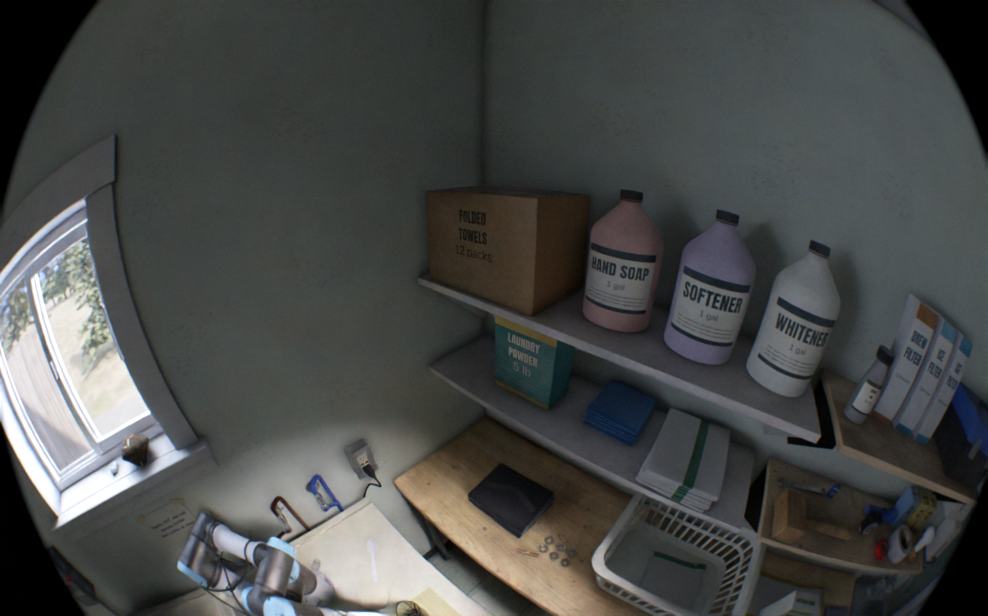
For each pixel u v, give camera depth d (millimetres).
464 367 997
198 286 413
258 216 485
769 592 430
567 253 690
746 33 300
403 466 1058
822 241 380
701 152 514
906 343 186
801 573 419
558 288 704
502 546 812
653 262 527
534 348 776
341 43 448
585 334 591
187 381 418
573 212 658
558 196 603
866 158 226
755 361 432
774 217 450
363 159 631
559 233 638
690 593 544
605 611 576
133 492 232
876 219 254
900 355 201
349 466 855
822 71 215
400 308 865
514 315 665
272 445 626
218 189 392
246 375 545
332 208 617
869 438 226
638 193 509
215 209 401
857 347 354
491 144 874
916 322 160
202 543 279
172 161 283
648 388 806
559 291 712
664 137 556
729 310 432
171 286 359
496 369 901
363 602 531
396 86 608
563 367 805
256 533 587
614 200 700
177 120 254
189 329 411
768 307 406
